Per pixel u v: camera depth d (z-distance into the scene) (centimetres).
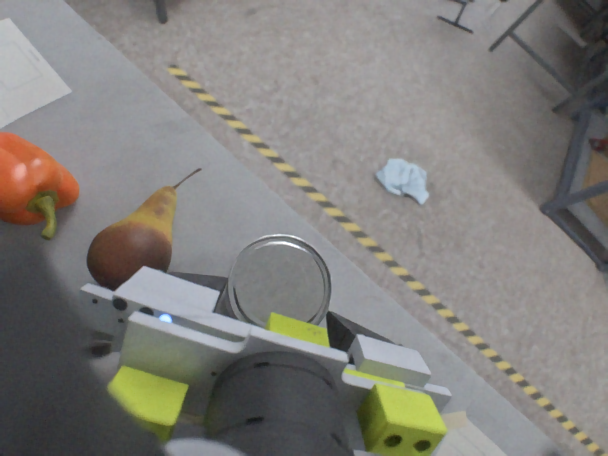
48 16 35.0
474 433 32.7
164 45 139.2
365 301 34.5
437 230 147.8
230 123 134.9
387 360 15.6
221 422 9.3
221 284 18.8
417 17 207.9
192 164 34.1
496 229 159.9
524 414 128.0
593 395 142.7
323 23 176.0
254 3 165.8
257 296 21.0
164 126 34.6
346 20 183.2
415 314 129.4
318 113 150.9
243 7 162.3
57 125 31.0
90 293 13.1
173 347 11.8
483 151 178.1
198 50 143.7
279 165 134.8
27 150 23.5
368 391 13.0
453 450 31.4
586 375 145.6
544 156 196.4
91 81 33.8
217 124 133.0
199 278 18.1
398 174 147.0
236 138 133.3
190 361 12.0
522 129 198.9
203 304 14.2
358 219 137.0
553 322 150.6
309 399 10.2
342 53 171.3
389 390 12.7
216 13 155.3
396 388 13.0
